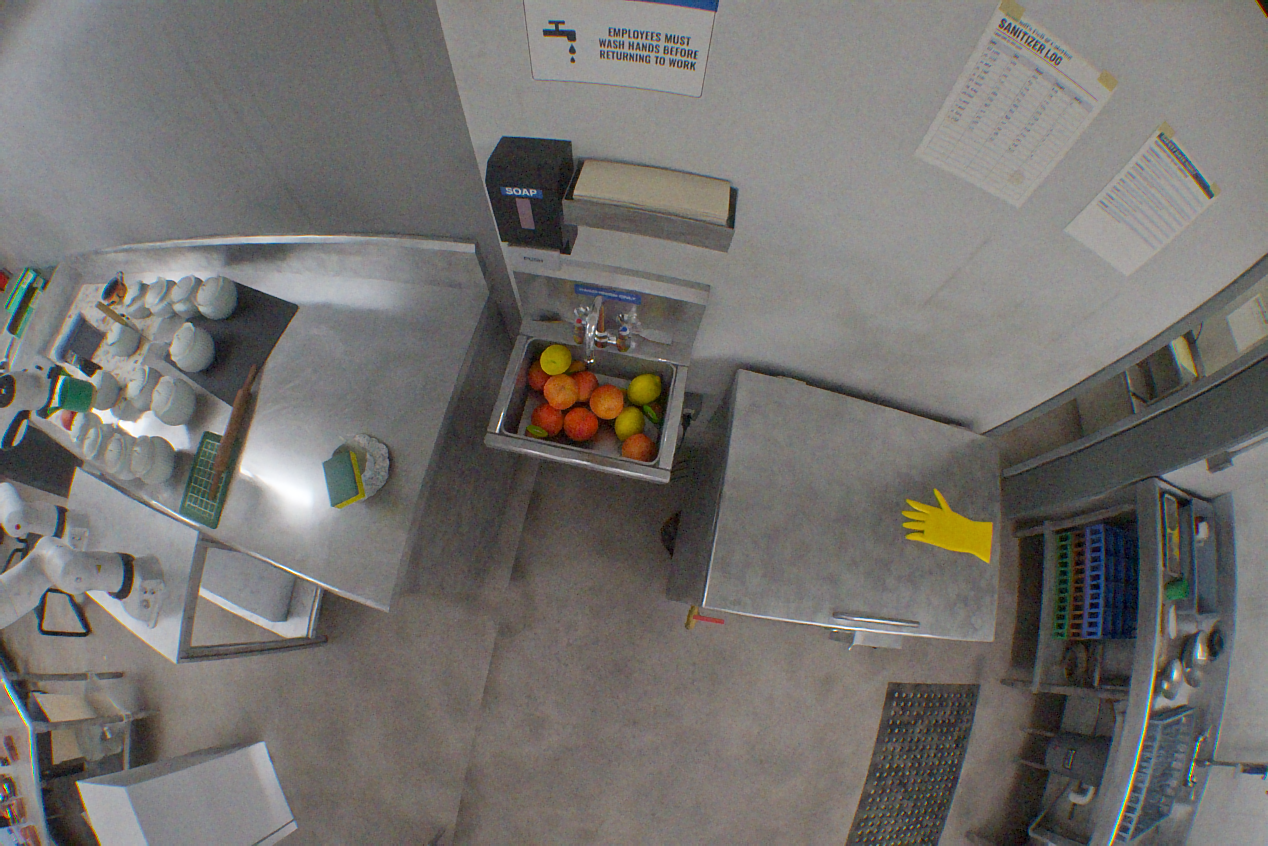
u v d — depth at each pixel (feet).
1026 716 4.805
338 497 2.639
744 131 1.778
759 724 5.116
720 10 1.230
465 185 2.481
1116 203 1.116
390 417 3.159
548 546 5.838
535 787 4.884
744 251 2.571
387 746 4.988
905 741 4.879
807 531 3.177
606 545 5.842
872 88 1.340
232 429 3.024
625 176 2.068
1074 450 4.460
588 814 4.770
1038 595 5.428
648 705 5.228
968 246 1.902
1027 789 4.349
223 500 2.949
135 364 3.379
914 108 1.340
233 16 1.165
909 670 5.233
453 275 3.318
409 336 3.361
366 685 5.237
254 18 1.220
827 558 3.115
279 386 3.251
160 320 3.537
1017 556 5.652
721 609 3.024
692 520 4.325
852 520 3.196
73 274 3.791
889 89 1.310
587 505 5.998
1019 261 1.809
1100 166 1.026
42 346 3.503
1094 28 0.514
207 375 3.293
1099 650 4.196
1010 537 5.753
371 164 2.351
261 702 5.053
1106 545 4.003
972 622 2.912
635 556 5.799
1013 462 6.140
